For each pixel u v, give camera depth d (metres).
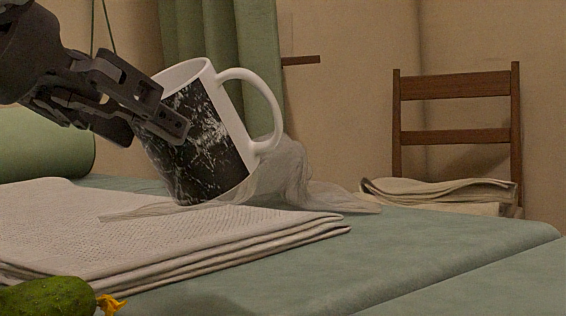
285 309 0.677
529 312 0.622
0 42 0.550
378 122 2.673
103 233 0.941
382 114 2.684
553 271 0.727
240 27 1.817
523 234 0.891
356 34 2.586
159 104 0.625
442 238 0.884
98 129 0.680
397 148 2.585
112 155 2.041
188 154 0.669
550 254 0.786
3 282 0.818
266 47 1.847
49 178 1.386
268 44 1.850
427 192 2.261
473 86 2.500
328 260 0.825
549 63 2.448
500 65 2.573
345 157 2.581
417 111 2.798
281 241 0.875
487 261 0.832
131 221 1.003
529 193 2.561
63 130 1.548
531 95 2.507
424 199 2.268
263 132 1.854
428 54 2.773
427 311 0.642
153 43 2.102
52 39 0.576
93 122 0.678
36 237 0.947
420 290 0.702
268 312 0.670
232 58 1.896
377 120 2.669
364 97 2.624
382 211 1.059
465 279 0.722
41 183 1.368
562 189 2.475
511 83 2.455
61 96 0.599
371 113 2.649
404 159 2.767
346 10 2.551
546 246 0.818
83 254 0.839
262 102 1.847
